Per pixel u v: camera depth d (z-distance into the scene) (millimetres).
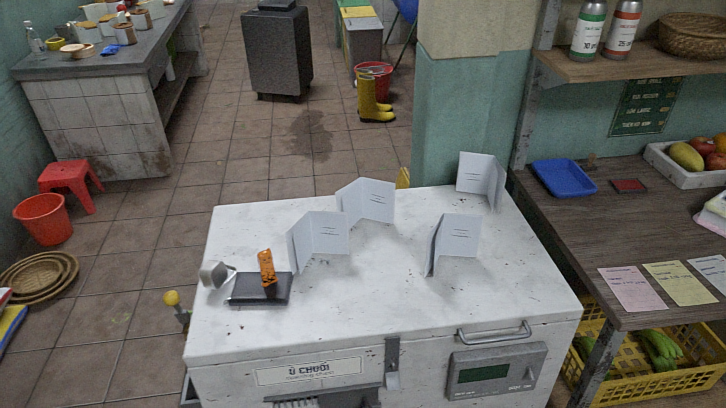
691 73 1245
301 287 1183
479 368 1152
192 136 3587
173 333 2102
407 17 4411
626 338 1783
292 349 1056
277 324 1090
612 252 1278
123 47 2839
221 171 3181
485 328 1109
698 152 1585
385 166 3207
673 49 1299
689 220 1385
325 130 3637
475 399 1298
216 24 5978
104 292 2306
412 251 1285
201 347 1042
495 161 1398
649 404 1572
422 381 1207
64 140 2888
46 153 2885
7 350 2039
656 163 1605
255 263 1255
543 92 1492
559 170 1605
